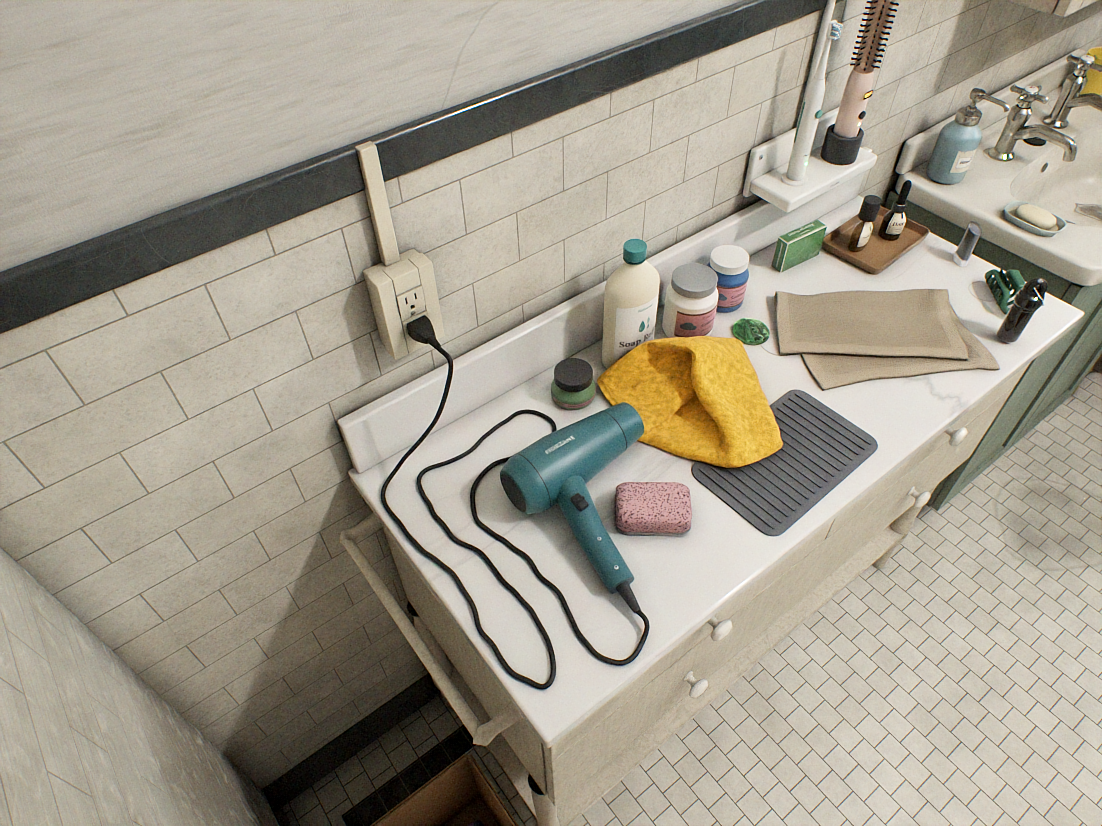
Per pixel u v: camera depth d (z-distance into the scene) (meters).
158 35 0.608
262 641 1.168
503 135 0.870
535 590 0.912
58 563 0.845
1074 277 1.334
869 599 1.821
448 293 0.967
